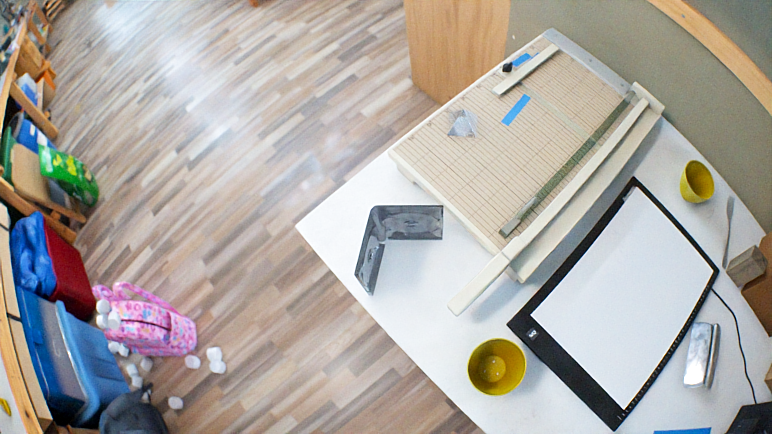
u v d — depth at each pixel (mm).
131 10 2962
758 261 586
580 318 708
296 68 2227
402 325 746
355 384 1546
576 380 662
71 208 1868
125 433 1111
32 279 1242
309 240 827
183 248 1843
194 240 1855
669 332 668
